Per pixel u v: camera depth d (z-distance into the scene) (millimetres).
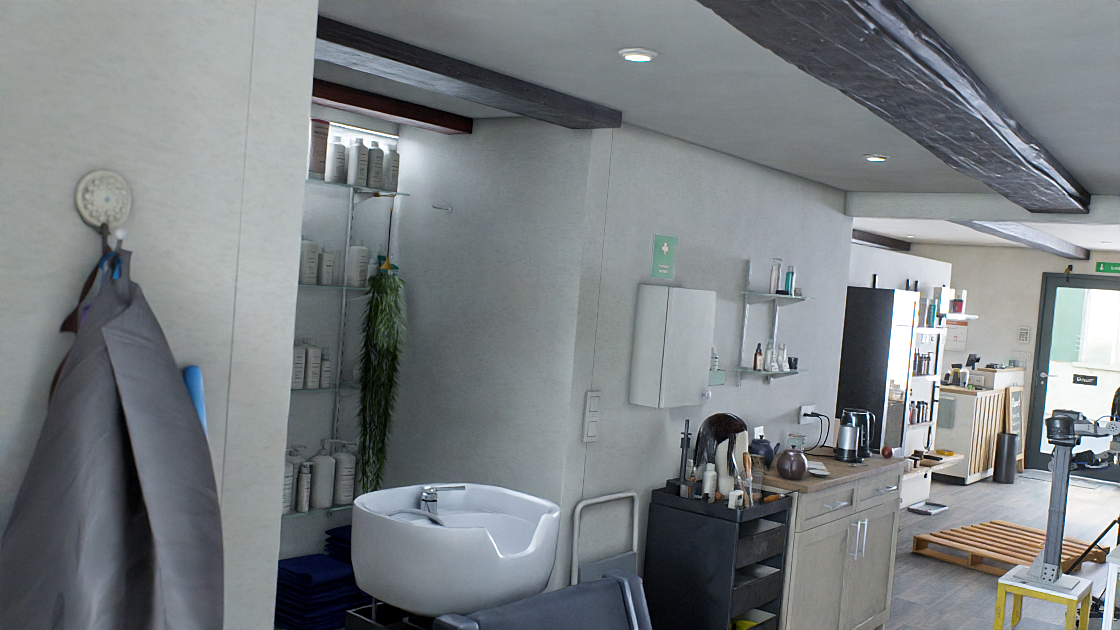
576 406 3494
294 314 1664
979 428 9716
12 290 1308
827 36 1838
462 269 3778
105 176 1383
